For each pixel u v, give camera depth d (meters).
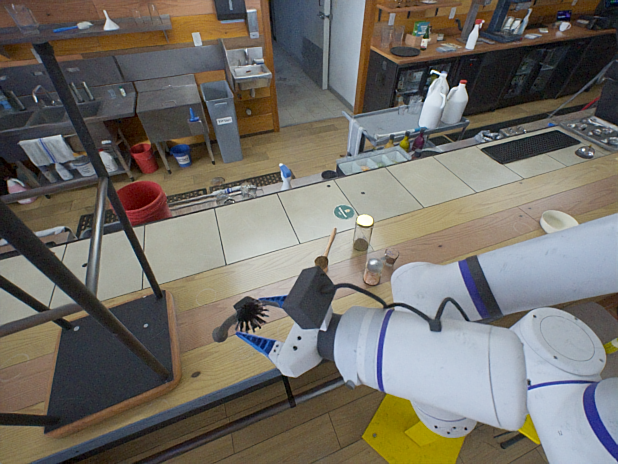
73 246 1.170
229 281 1.045
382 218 1.262
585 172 1.478
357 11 3.522
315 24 4.489
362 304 0.975
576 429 0.533
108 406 0.742
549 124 2.274
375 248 1.144
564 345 0.631
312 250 1.141
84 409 0.737
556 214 1.204
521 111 4.279
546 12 4.131
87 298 0.426
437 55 3.257
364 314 0.367
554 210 1.200
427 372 0.299
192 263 1.103
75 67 2.725
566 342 0.635
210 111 2.924
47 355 0.870
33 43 0.496
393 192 1.384
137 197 1.441
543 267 0.391
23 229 0.311
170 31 2.797
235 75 2.990
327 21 4.204
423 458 1.493
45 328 0.929
